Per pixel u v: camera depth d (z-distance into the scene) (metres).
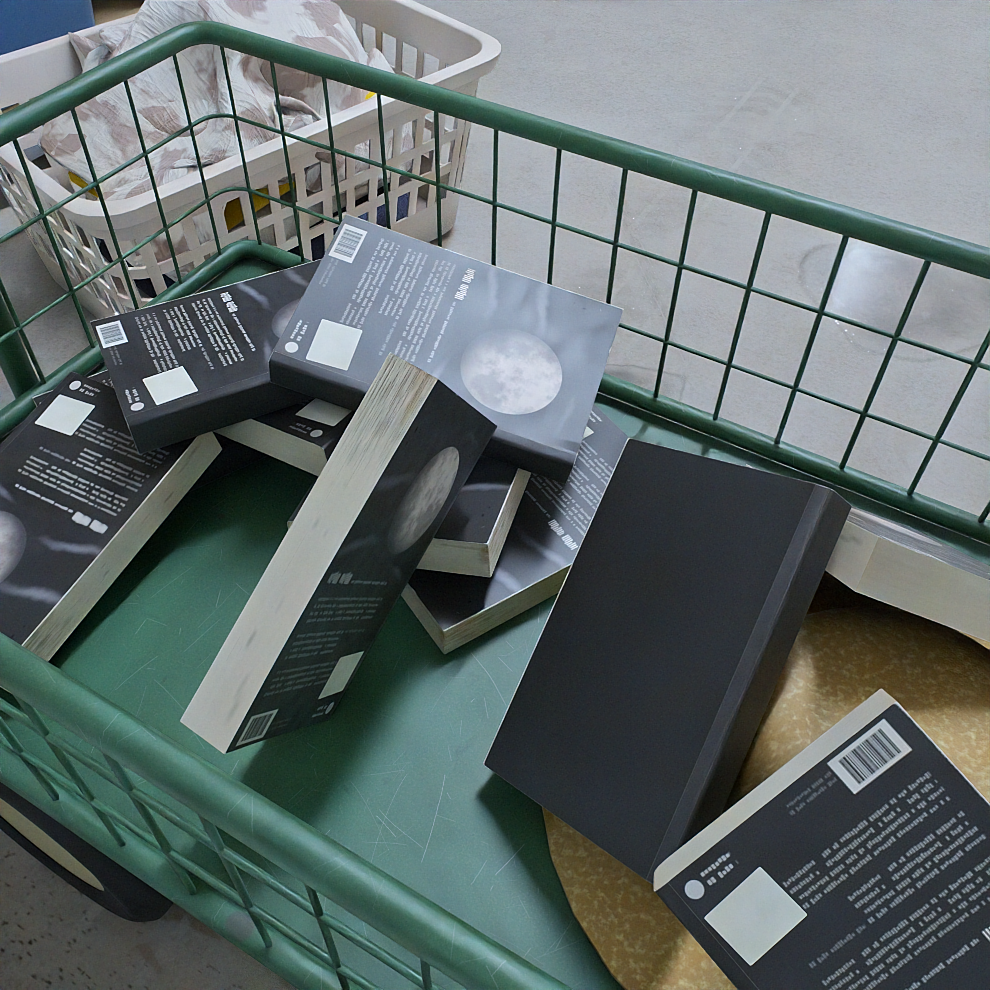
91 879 0.703
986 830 0.380
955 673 0.475
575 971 0.474
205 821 0.353
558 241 1.371
